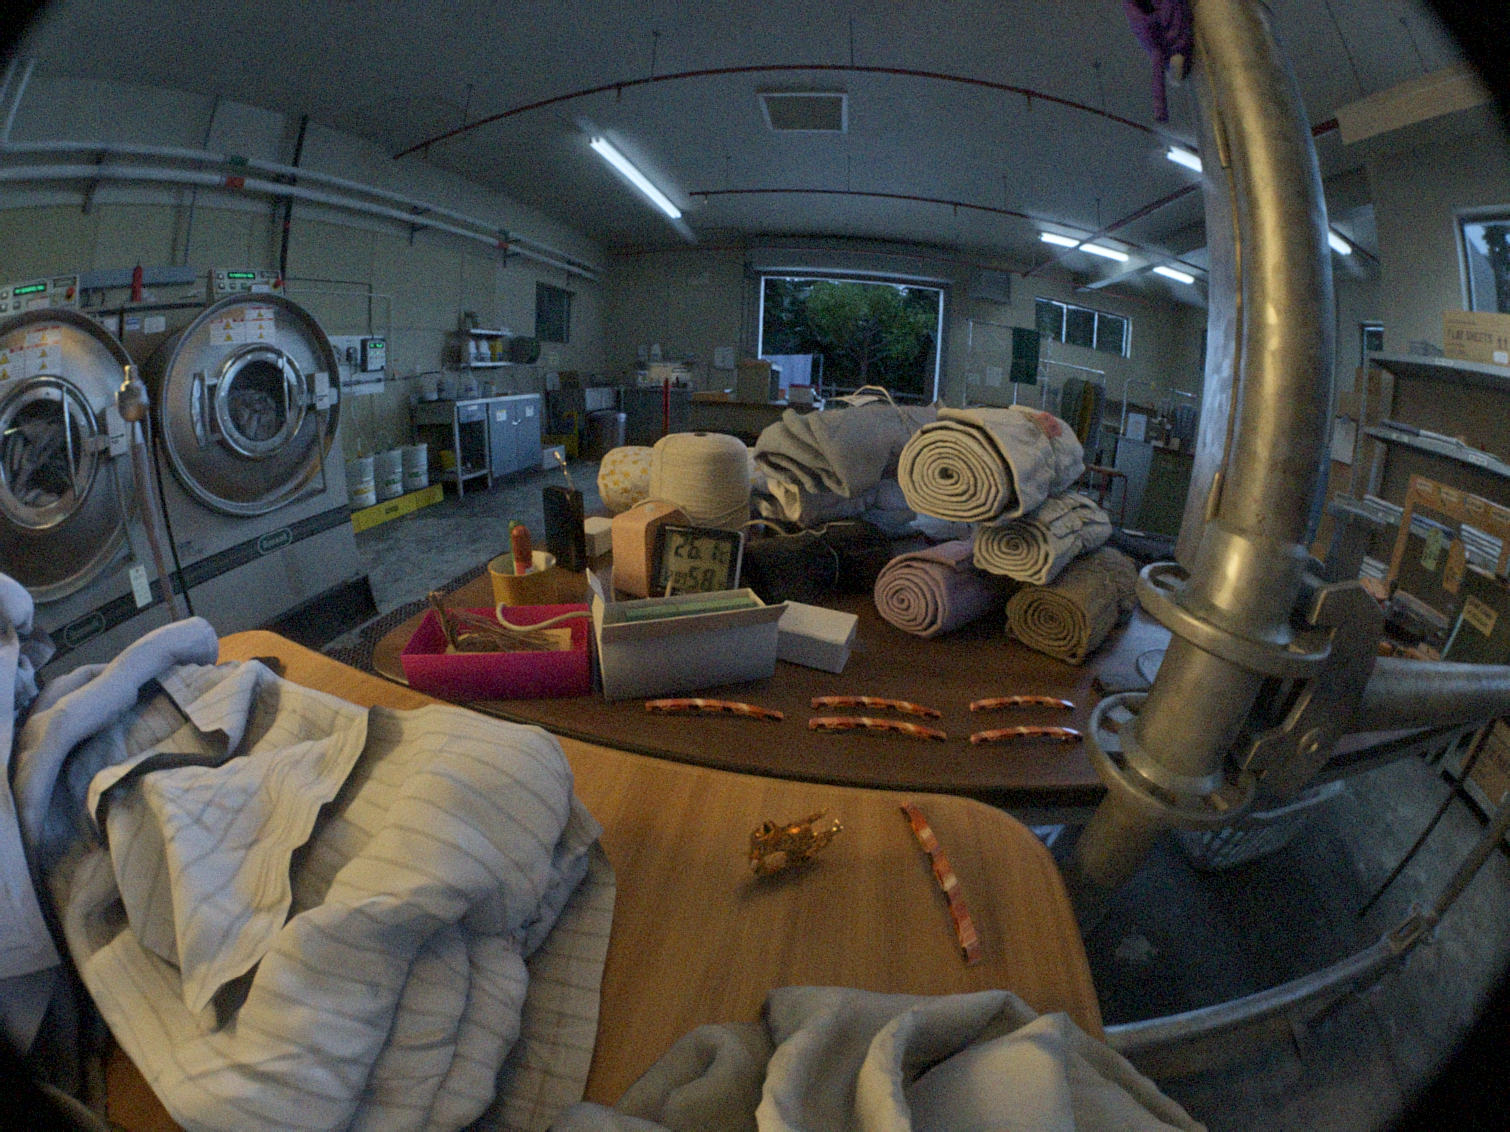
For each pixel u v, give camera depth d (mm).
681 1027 140
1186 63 101
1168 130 1717
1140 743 193
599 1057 122
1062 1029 87
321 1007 58
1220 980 434
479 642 410
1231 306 138
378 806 150
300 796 135
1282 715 157
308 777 152
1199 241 2842
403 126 2413
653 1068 115
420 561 2613
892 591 551
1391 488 1140
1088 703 398
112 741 108
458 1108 63
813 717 400
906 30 1698
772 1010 132
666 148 3618
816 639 461
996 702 393
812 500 664
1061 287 5921
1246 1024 198
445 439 4362
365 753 188
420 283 3615
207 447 1029
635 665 405
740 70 1930
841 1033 116
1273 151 78
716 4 1631
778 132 3270
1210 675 156
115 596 724
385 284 3217
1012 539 511
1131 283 5283
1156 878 767
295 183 1951
